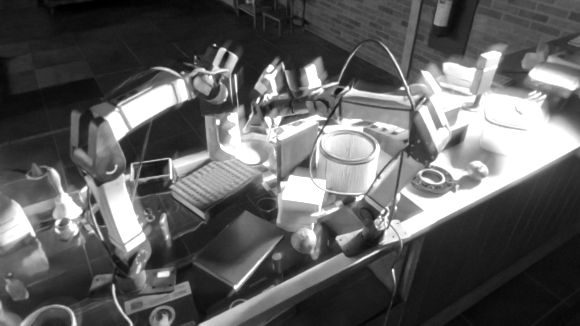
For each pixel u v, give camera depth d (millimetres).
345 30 4668
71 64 4428
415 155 866
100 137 727
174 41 4992
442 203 1249
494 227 1585
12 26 5410
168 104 842
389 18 4033
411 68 3988
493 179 1343
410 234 1148
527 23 2922
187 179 1273
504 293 2106
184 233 1146
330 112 957
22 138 3260
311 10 5113
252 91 3926
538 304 2055
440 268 1508
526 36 2956
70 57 4583
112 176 779
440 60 3668
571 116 1671
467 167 1335
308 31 5293
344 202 1236
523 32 2965
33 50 4744
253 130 1086
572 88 1617
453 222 1354
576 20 2654
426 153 848
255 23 5358
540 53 1977
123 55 4634
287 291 994
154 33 5217
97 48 4801
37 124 3432
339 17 4688
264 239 1094
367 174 1242
